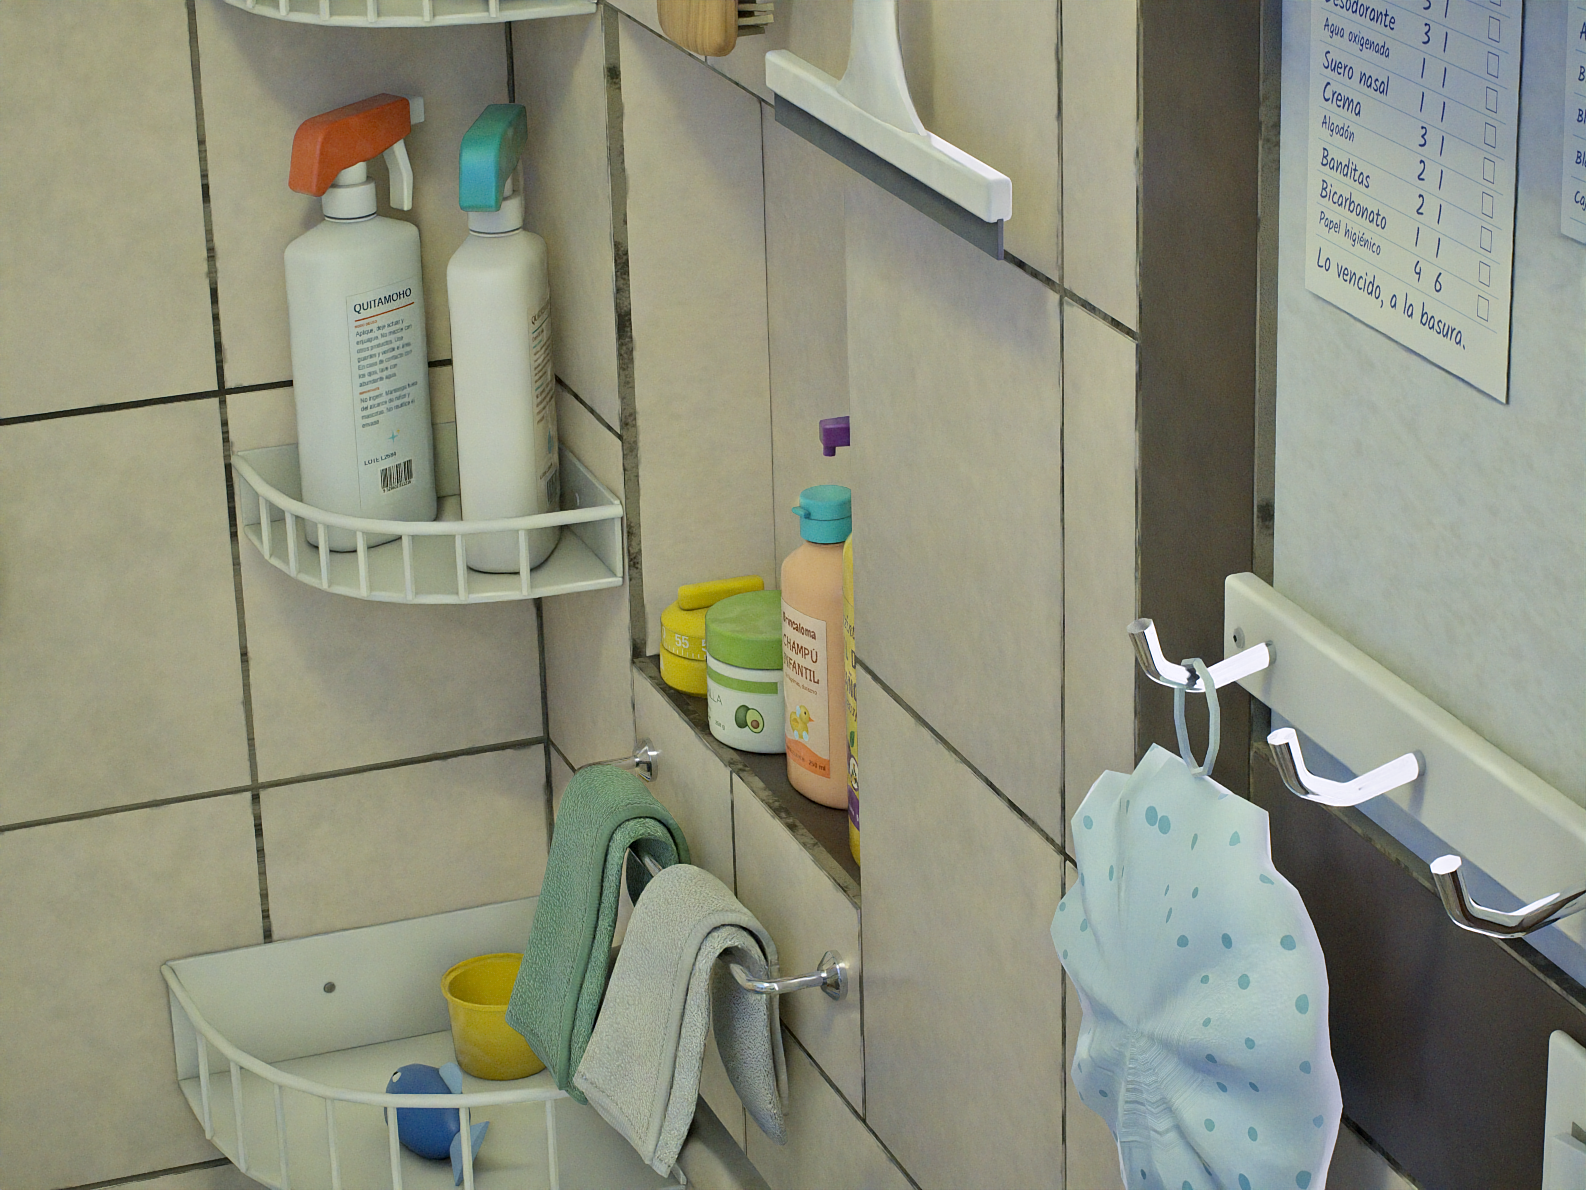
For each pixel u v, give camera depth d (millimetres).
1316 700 1381
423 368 2283
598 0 2117
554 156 2238
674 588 2239
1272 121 1385
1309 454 1404
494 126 2179
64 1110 2416
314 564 2261
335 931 2438
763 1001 2003
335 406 2243
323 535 2218
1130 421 1527
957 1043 1821
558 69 2204
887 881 1881
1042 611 1643
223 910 2410
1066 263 1564
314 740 2393
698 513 2228
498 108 2211
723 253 2181
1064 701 1639
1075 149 1538
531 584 2220
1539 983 1283
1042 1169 1740
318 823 2413
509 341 2185
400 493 2286
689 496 2223
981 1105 1803
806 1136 2064
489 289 2173
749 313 2199
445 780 2433
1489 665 1301
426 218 2308
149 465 2299
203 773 2374
